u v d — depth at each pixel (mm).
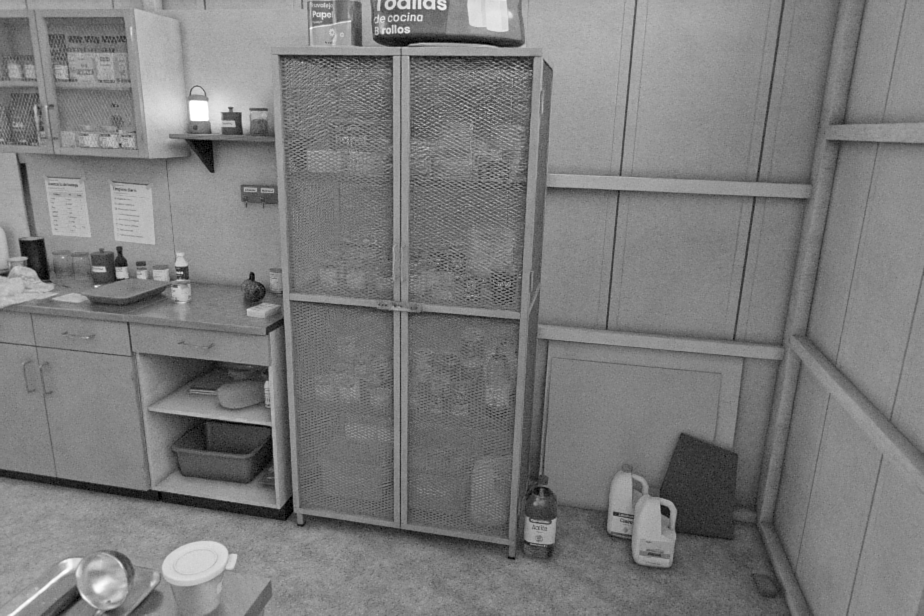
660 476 2778
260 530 2646
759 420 2720
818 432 2280
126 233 3044
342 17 2299
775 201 2488
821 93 2363
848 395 1931
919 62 1761
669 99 2472
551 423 2845
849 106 2241
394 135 2151
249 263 2952
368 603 2260
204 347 2446
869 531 1829
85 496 2849
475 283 2344
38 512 2725
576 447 2836
